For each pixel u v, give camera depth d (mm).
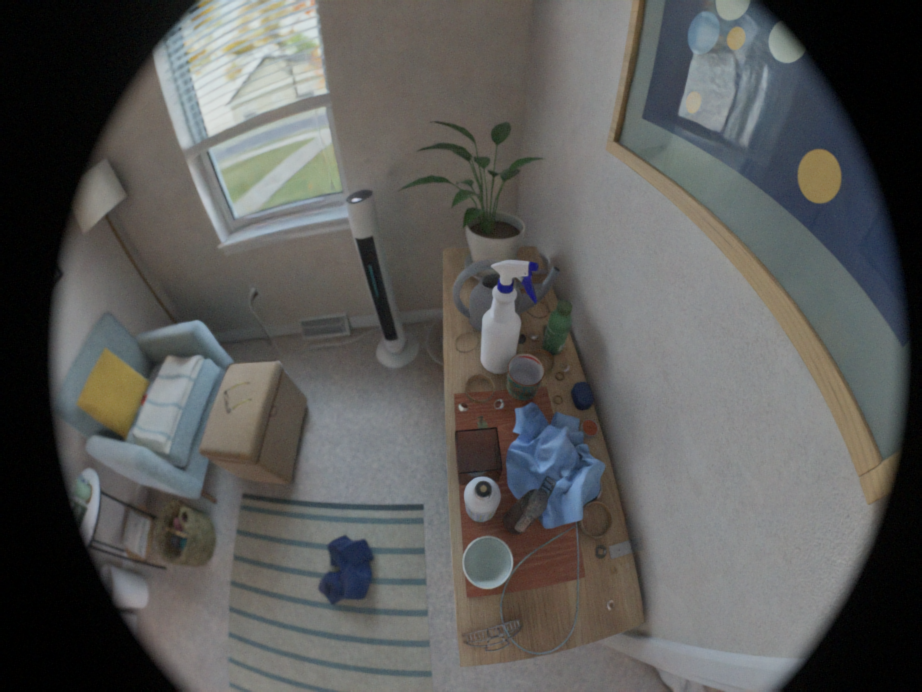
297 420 1302
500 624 346
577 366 693
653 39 241
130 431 802
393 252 1468
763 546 184
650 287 421
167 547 743
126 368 823
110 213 701
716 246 268
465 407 620
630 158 378
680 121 260
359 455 1330
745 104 157
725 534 246
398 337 1573
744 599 186
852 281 99
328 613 869
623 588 396
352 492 1217
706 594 251
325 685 665
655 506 407
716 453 283
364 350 1723
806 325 146
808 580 113
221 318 1588
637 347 474
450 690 726
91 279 642
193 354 1115
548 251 931
